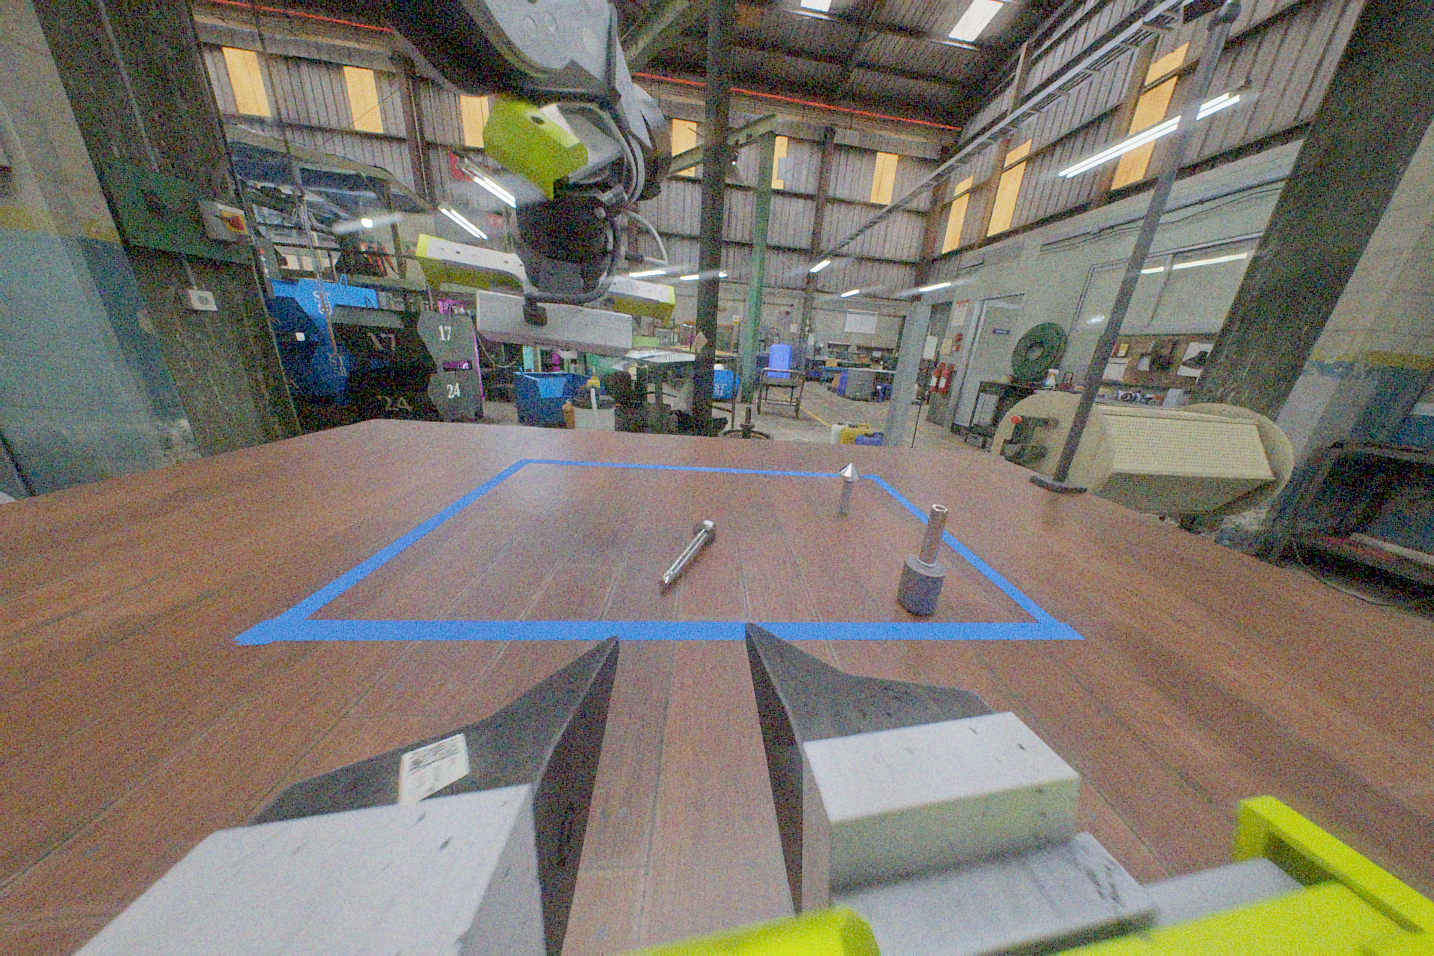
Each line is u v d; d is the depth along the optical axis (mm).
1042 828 51
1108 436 1031
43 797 151
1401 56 1926
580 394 2395
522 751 58
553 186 208
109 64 1406
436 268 265
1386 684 271
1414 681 277
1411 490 2100
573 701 73
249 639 230
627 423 4177
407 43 178
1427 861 169
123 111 1445
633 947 126
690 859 149
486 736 63
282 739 179
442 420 3544
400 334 3170
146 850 139
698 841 155
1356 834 177
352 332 3133
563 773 63
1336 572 2212
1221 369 2538
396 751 60
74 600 249
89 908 125
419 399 3350
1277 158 2655
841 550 394
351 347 3232
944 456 827
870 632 280
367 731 185
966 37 9186
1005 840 51
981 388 4786
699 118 10960
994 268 5207
